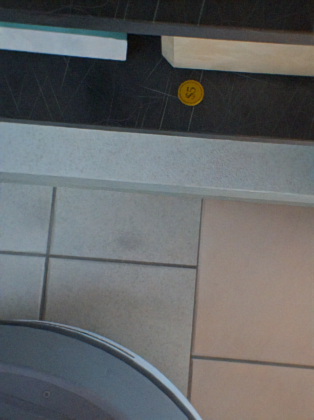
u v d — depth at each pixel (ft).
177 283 3.727
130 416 2.697
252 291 3.721
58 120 2.495
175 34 1.630
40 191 3.792
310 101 2.500
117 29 1.630
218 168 3.471
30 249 3.753
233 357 3.679
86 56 2.444
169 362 3.676
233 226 3.765
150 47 2.527
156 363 3.676
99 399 2.691
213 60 2.384
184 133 2.505
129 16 1.581
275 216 3.771
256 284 3.725
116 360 2.943
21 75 2.515
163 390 2.983
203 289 3.723
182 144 3.487
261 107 2.498
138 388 2.860
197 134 2.504
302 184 3.460
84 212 3.777
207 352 3.682
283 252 3.746
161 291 3.722
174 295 3.720
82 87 2.509
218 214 3.773
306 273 3.732
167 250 3.750
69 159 3.480
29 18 1.613
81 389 2.695
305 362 3.674
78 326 3.701
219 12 1.581
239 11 1.582
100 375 2.809
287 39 1.611
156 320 3.704
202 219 3.770
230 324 3.700
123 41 2.451
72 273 3.736
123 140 3.491
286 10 1.581
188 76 2.513
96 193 3.790
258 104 2.499
